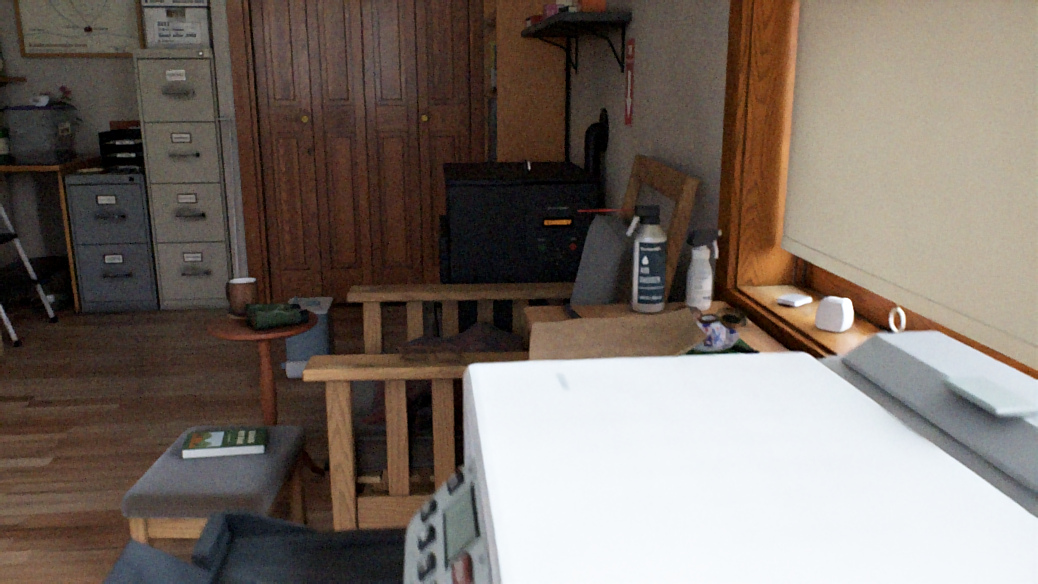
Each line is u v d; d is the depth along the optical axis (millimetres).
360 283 4549
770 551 425
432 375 1737
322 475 2594
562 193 2694
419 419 1876
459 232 2691
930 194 1173
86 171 4321
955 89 1111
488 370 691
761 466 518
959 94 1103
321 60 4266
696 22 1906
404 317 4346
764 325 1515
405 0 4227
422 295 2347
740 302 1630
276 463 2034
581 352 1341
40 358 3722
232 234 4383
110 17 4757
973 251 1084
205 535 610
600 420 589
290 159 4360
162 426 2989
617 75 2704
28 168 4252
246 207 4341
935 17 1150
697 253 1590
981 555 421
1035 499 493
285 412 3111
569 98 3620
